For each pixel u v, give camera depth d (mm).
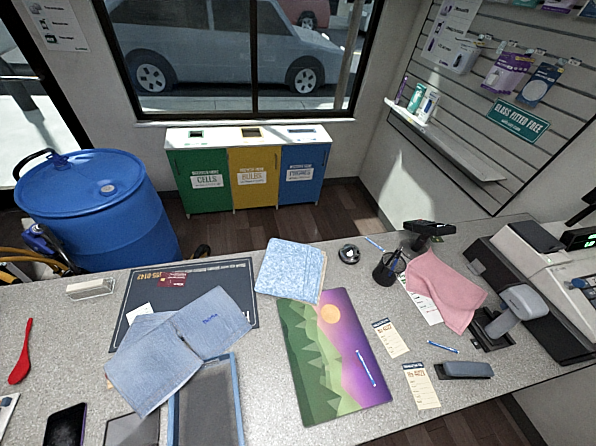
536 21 1079
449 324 767
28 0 1261
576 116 999
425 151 1752
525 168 1180
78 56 1462
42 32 1355
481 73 1323
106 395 580
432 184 1750
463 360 705
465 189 1490
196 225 2166
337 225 2319
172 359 597
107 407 565
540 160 1121
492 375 652
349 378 644
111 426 542
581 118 986
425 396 635
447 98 1536
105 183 1113
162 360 589
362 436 570
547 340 736
